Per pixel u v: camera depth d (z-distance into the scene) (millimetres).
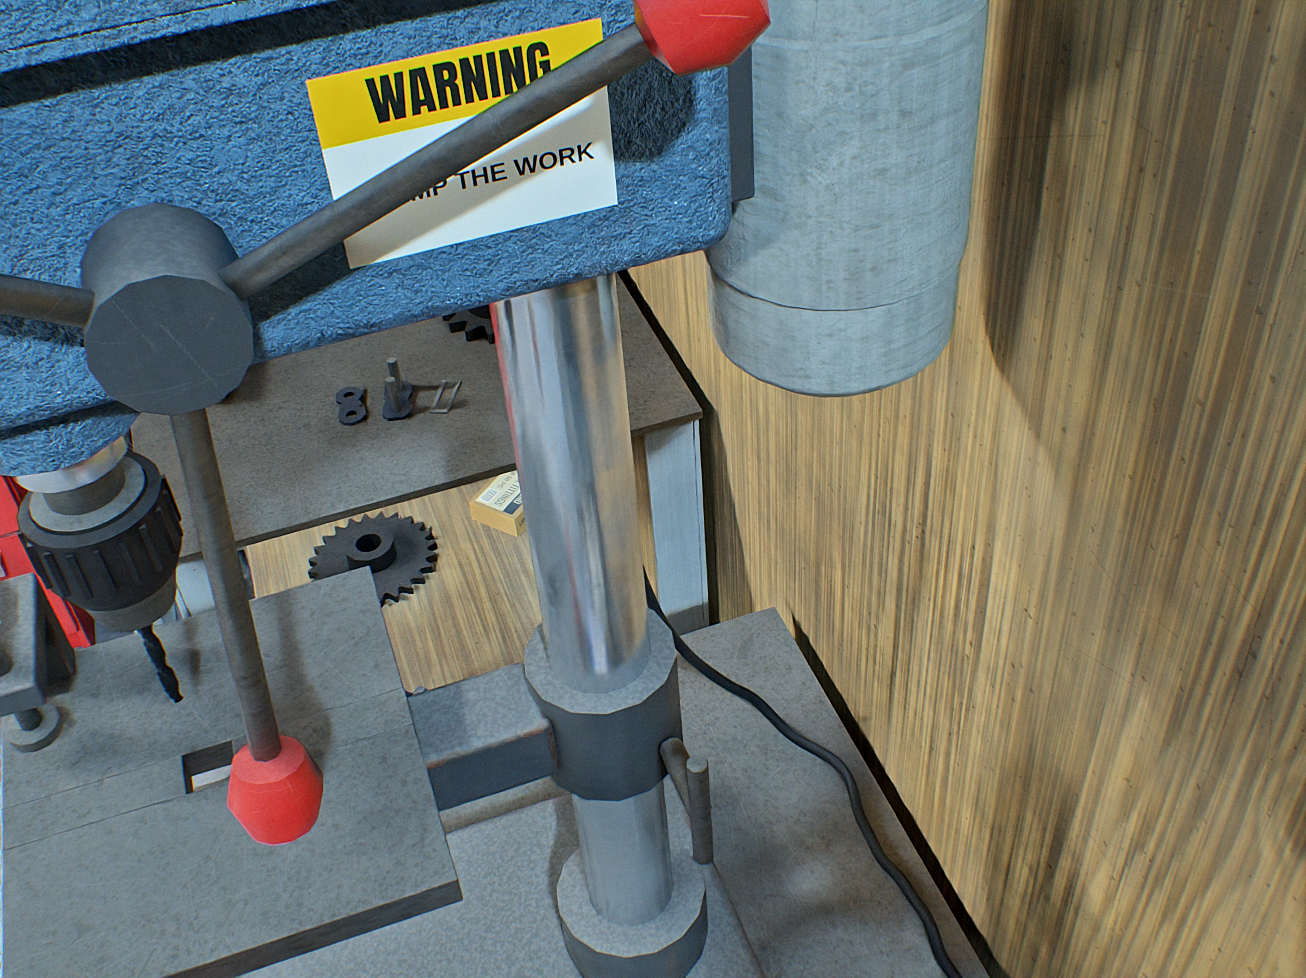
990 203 581
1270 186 413
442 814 902
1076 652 614
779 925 826
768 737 932
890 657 848
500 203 415
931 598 760
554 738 636
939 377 675
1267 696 484
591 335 498
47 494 476
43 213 369
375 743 601
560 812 859
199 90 364
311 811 447
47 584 493
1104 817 629
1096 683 603
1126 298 503
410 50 377
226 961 529
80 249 379
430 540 1668
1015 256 573
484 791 636
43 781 596
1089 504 569
